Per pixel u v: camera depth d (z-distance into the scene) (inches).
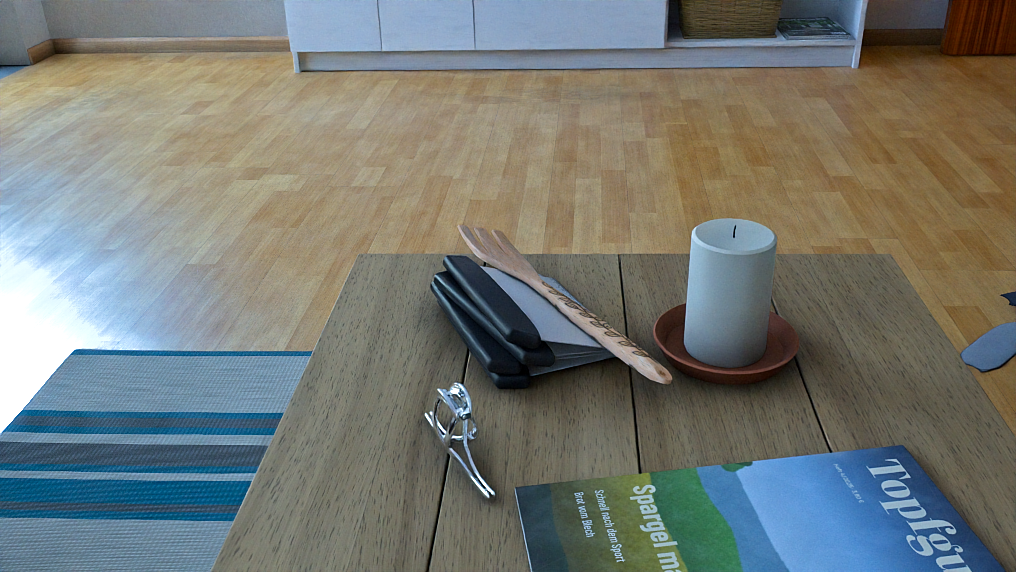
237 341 67.53
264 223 86.25
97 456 55.56
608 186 91.76
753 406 28.25
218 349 66.62
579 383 29.64
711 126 106.99
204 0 142.80
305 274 76.73
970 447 26.22
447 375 30.26
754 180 92.00
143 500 51.92
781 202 86.97
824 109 111.29
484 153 101.25
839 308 33.36
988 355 62.61
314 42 130.42
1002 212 83.49
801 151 98.85
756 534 23.15
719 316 29.03
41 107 121.92
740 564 22.27
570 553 22.76
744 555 22.53
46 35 146.53
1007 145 98.58
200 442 56.47
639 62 129.56
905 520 23.43
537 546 23.01
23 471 54.52
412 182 94.29
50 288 75.88
